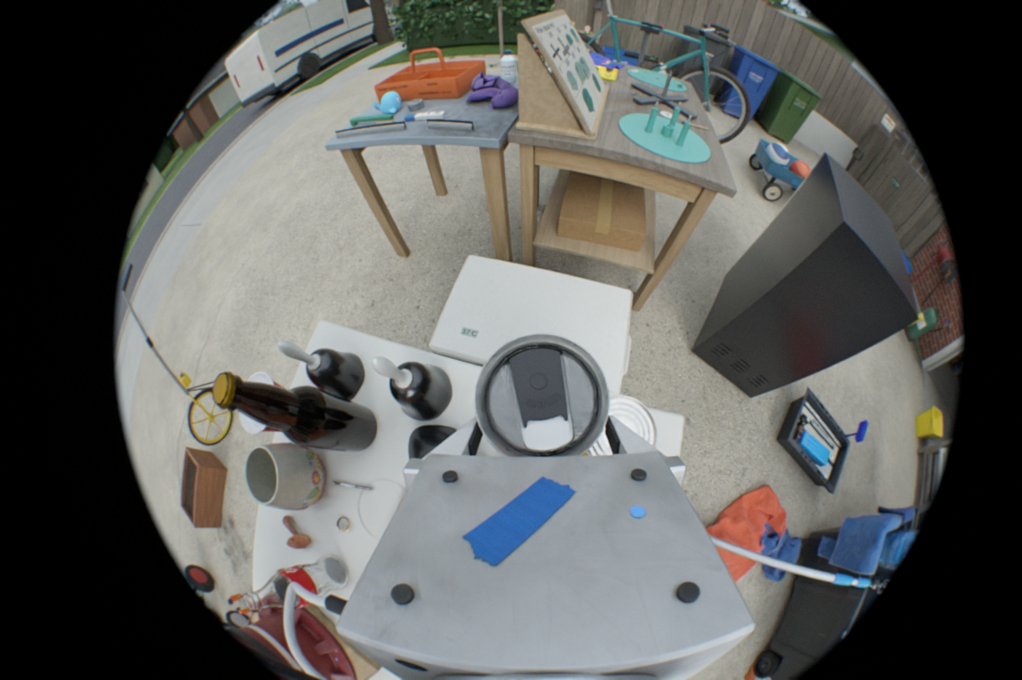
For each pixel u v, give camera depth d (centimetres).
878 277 37.5
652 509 7.9
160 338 112.8
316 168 178.6
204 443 75.8
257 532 25.8
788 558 72.1
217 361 110.0
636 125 65.5
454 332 79.6
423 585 5.3
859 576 35.1
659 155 59.9
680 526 7.1
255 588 20.9
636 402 27.0
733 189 57.4
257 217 158.7
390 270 133.3
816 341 65.3
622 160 61.6
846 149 208.6
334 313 123.4
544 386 18.9
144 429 77.5
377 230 144.6
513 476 10.0
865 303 44.4
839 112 171.4
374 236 142.8
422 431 32.6
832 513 84.5
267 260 138.8
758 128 240.2
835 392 111.0
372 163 173.8
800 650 36.1
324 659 15.7
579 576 5.8
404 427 34.8
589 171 70.4
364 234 143.7
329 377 31.2
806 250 53.9
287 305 125.2
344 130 67.3
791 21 99.7
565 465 10.6
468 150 175.4
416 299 126.8
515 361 19.5
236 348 114.0
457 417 35.6
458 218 147.2
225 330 118.2
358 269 133.8
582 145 60.7
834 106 169.7
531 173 74.3
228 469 87.2
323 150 191.3
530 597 5.3
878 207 48.2
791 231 69.4
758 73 170.3
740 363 105.3
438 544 6.8
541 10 249.3
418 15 254.6
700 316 126.6
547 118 60.1
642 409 26.7
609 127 64.8
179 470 77.4
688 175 59.1
